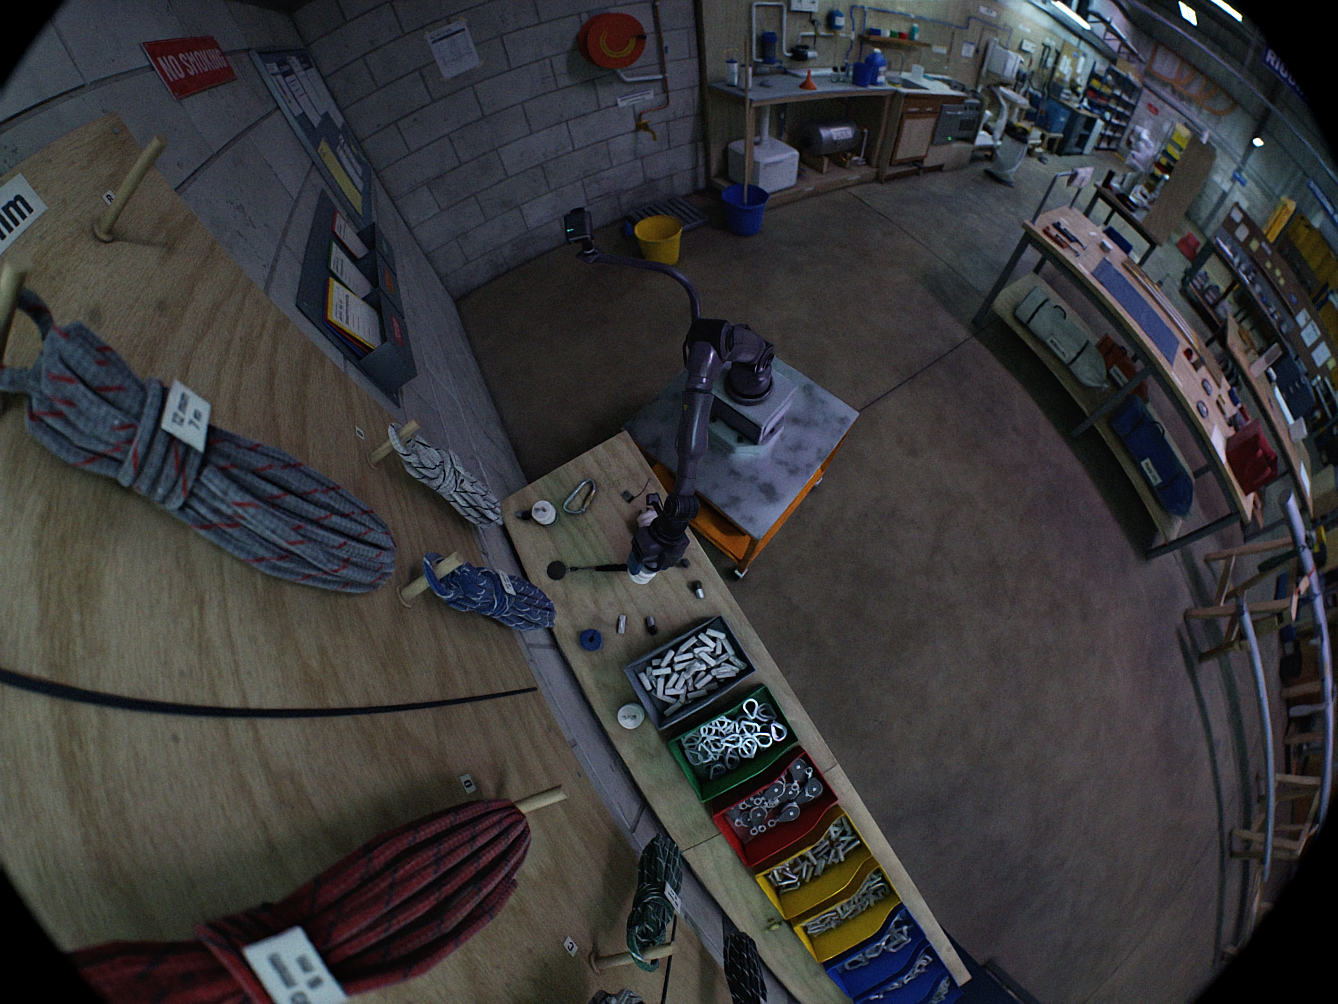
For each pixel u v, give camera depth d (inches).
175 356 8.16
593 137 82.37
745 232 97.66
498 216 89.15
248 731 6.28
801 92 71.96
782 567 65.97
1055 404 70.08
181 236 8.58
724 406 44.31
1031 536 60.57
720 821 27.61
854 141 94.40
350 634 12.78
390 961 3.42
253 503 7.41
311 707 8.96
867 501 68.30
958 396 73.96
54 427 2.44
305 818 6.15
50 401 2.25
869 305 85.58
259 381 13.18
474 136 68.66
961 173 111.24
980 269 88.41
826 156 107.29
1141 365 70.29
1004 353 76.86
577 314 93.29
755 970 14.01
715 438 48.47
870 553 64.76
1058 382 72.10
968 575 60.37
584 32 56.19
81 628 2.80
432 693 15.62
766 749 32.06
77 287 3.45
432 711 14.80
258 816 4.91
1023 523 61.83
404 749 11.73
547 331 92.31
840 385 77.95
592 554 41.38
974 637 56.06
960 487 66.67
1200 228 107.02
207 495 6.48
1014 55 71.12
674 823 30.24
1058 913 25.85
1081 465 63.63
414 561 20.89
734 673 33.98
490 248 95.48
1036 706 48.34
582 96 71.58
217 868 2.93
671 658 36.49
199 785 3.96
